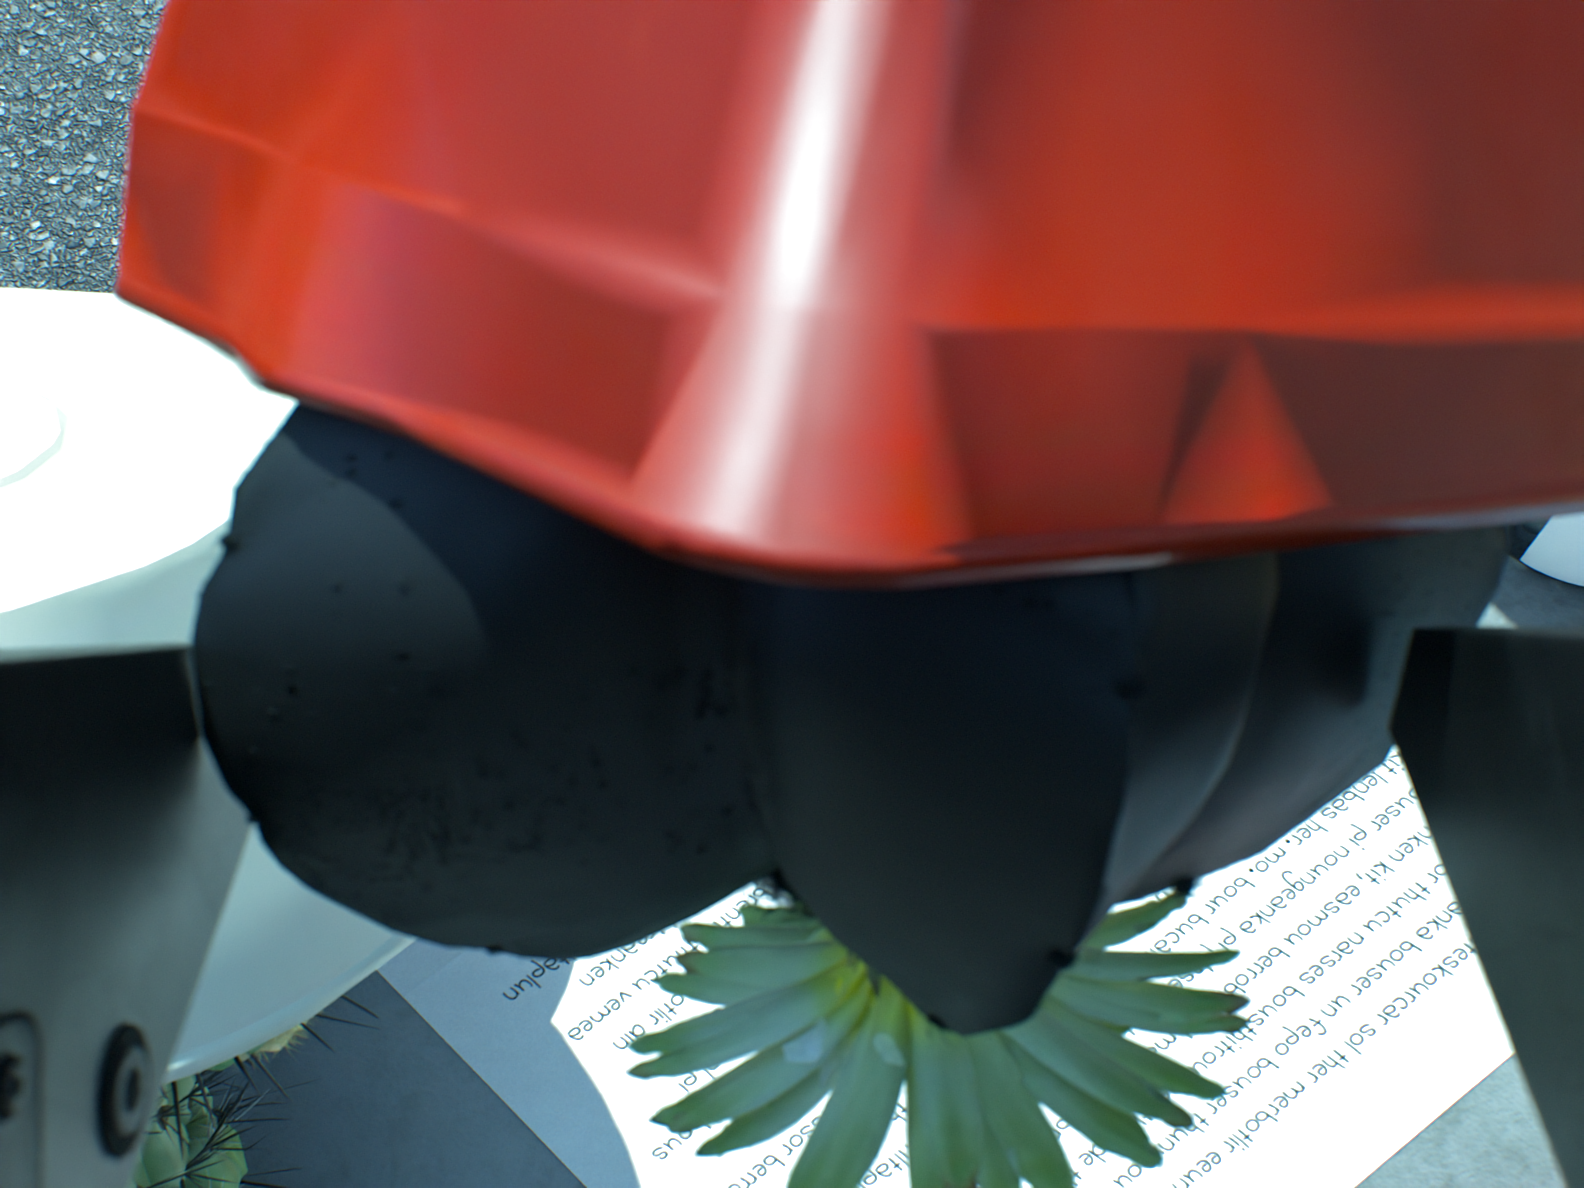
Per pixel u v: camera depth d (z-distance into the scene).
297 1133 0.422
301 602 0.132
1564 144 0.132
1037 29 0.103
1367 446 0.127
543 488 0.114
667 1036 0.184
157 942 0.128
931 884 0.131
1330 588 0.145
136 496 0.287
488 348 0.118
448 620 0.129
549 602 0.129
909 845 0.130
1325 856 0.430
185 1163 0.351
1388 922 0.424
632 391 0.108
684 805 0.141
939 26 0.100
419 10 0.123
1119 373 0.111
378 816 0.138
